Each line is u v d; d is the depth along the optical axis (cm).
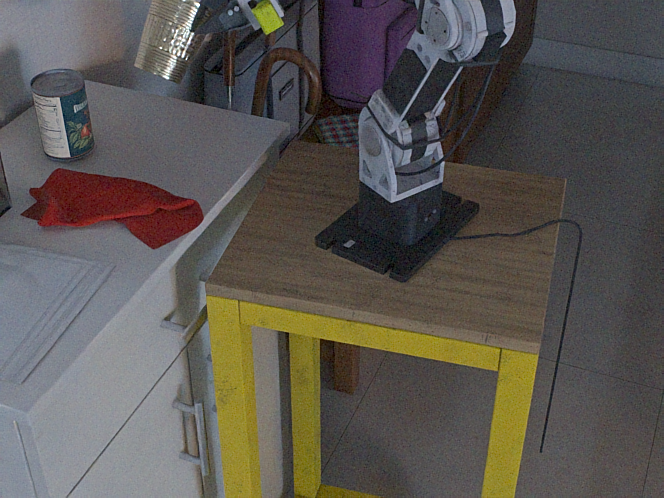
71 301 106.5
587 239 262.5
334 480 197.3
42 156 130.9
